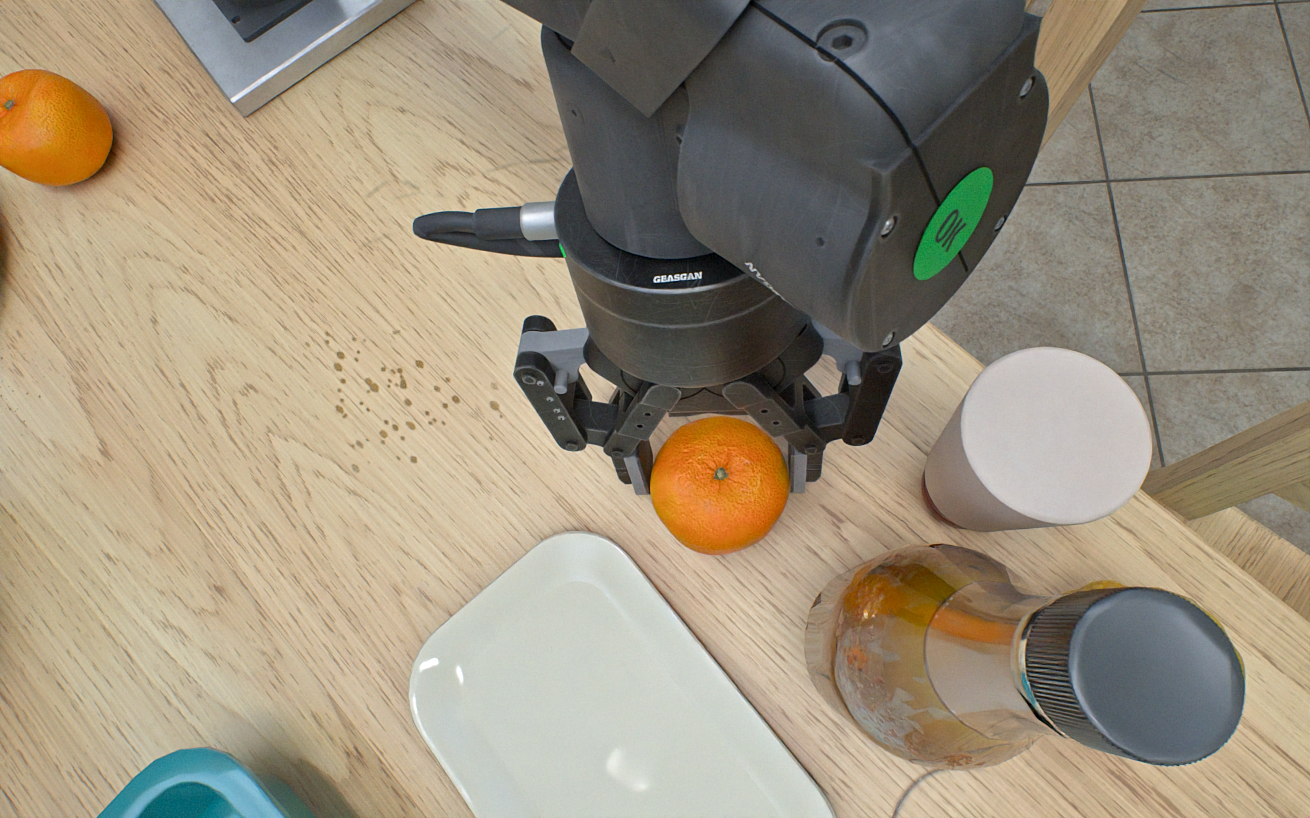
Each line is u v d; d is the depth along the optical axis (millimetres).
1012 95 130
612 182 183
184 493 388
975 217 151
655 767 329
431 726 333
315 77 458
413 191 430
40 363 416
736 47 121
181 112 458
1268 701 325
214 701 357
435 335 403
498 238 228
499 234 226
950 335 1166
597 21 133
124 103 464
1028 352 264
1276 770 317
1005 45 120
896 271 140
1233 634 333
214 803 335
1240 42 1275
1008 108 132
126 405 405
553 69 168
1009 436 256
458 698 343
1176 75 1266
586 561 353
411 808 338
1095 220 1203
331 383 400
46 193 449
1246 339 1130
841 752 331
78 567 381
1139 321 1150
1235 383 1113
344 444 389
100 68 473
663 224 189
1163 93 1258
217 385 404
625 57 139
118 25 482
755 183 140
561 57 165
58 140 414
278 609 368
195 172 445
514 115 440
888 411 373
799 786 316
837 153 121
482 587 363
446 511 375
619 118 165
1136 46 1288
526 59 451
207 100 460
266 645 363
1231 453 554
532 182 426
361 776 343
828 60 110
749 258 153
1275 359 1118
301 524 379
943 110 118
